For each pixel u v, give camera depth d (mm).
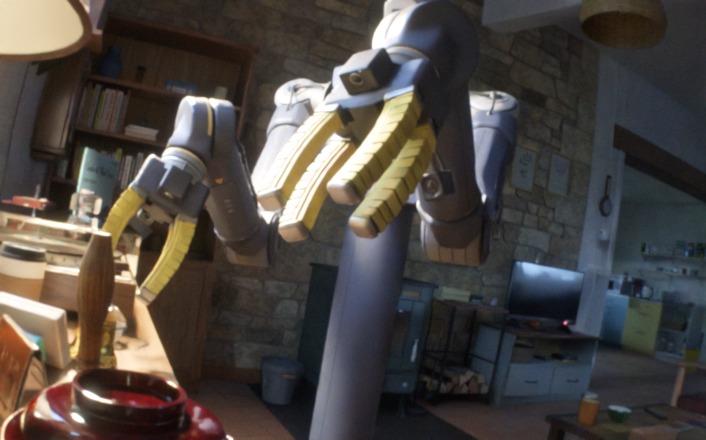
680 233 7883
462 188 626
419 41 456
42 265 585
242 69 3101
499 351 3682
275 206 376
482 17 3955
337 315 1215
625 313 8162
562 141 4376
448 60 469
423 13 467
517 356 3827
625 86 4754
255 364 3338
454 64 486
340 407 1182
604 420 1936
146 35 2790
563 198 4407
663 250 8156
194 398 2768
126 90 2746
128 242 2797
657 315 7570
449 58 471
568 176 4410
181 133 672
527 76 4183
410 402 3476
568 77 4396
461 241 719
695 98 4982
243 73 3049
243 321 3285
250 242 910
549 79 4302
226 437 248
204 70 3073
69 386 239
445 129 546
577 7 3271
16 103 1430
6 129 1372
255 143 3277
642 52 4347
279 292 3377
